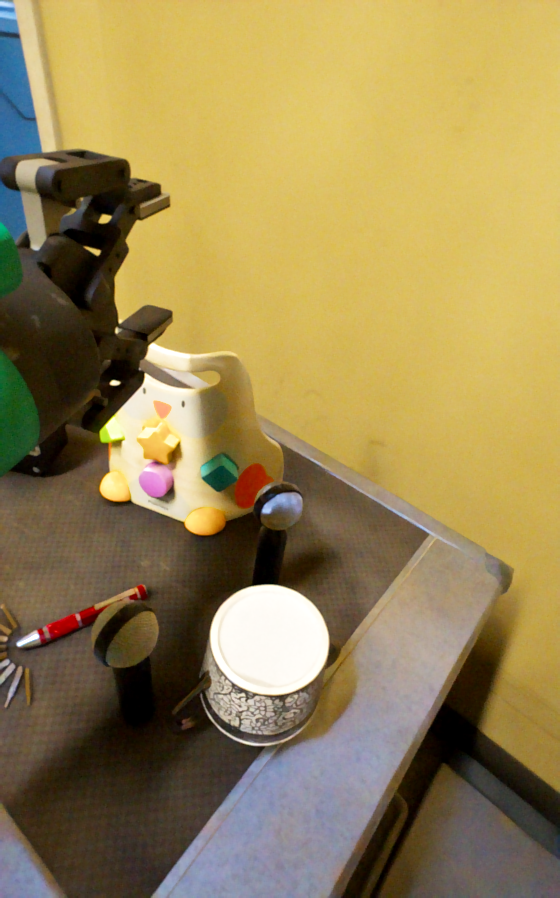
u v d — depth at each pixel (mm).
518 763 851
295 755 346
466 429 622
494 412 588
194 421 425
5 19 1642
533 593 672
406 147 514
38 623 393
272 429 611
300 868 301
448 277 548
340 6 495
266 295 728
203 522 469
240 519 500
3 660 369
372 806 329
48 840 297
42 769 322
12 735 334
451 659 414
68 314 206
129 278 919
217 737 348
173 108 678
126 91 717
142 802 315
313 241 636
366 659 405
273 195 642
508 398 569
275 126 596
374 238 582
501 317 532
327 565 471
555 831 831
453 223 519
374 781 340
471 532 691
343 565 474
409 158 517
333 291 652
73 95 790
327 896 293
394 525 520
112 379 321
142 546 461
